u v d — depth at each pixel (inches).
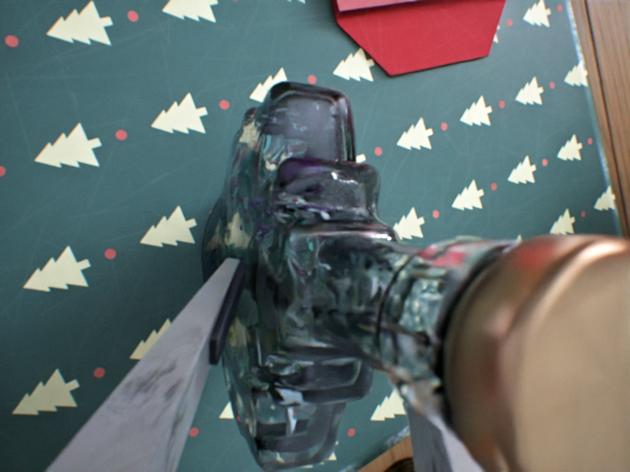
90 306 6.76
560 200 10.80
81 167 6.63
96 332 6.81
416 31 8.84
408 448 9.30
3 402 6.36
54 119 6.46
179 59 7.12
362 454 8.84
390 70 8.64
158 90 7.01
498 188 9.97
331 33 8.17
